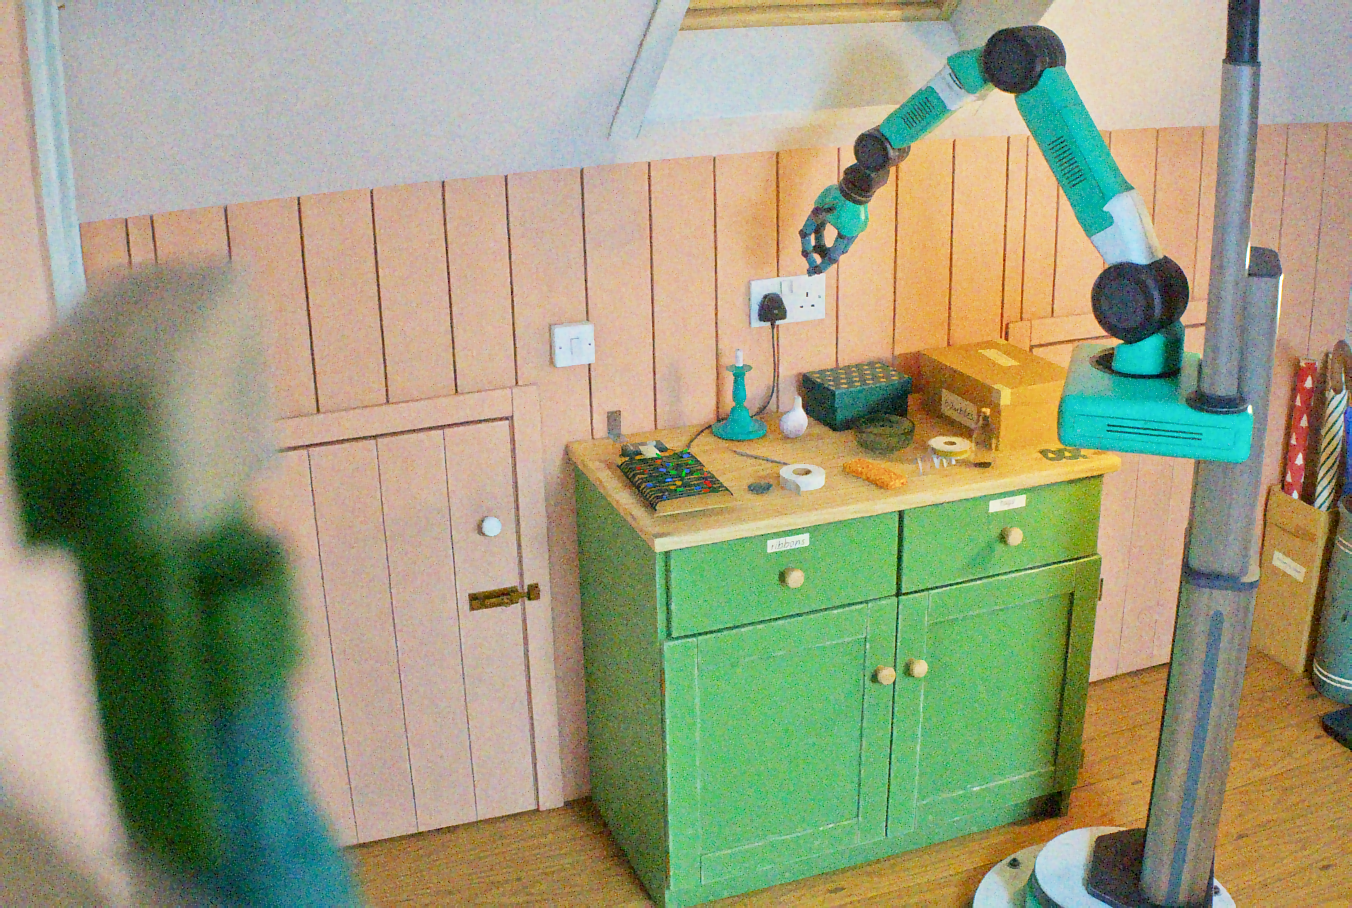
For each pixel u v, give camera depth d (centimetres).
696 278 275.9
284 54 211.2
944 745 273.4
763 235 277.6
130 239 239.0
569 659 293.4
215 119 220.7
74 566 18.2
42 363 17.2
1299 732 316.6
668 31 229.2
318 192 247.1
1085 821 290.9
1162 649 345.9
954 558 259.0
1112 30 260.1
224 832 23.1
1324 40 279.5
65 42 194.1
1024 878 267.2
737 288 279.4
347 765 283.3
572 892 276.0
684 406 283.7
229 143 227.4
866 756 267.1
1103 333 309.4
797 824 267.8
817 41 268.1
